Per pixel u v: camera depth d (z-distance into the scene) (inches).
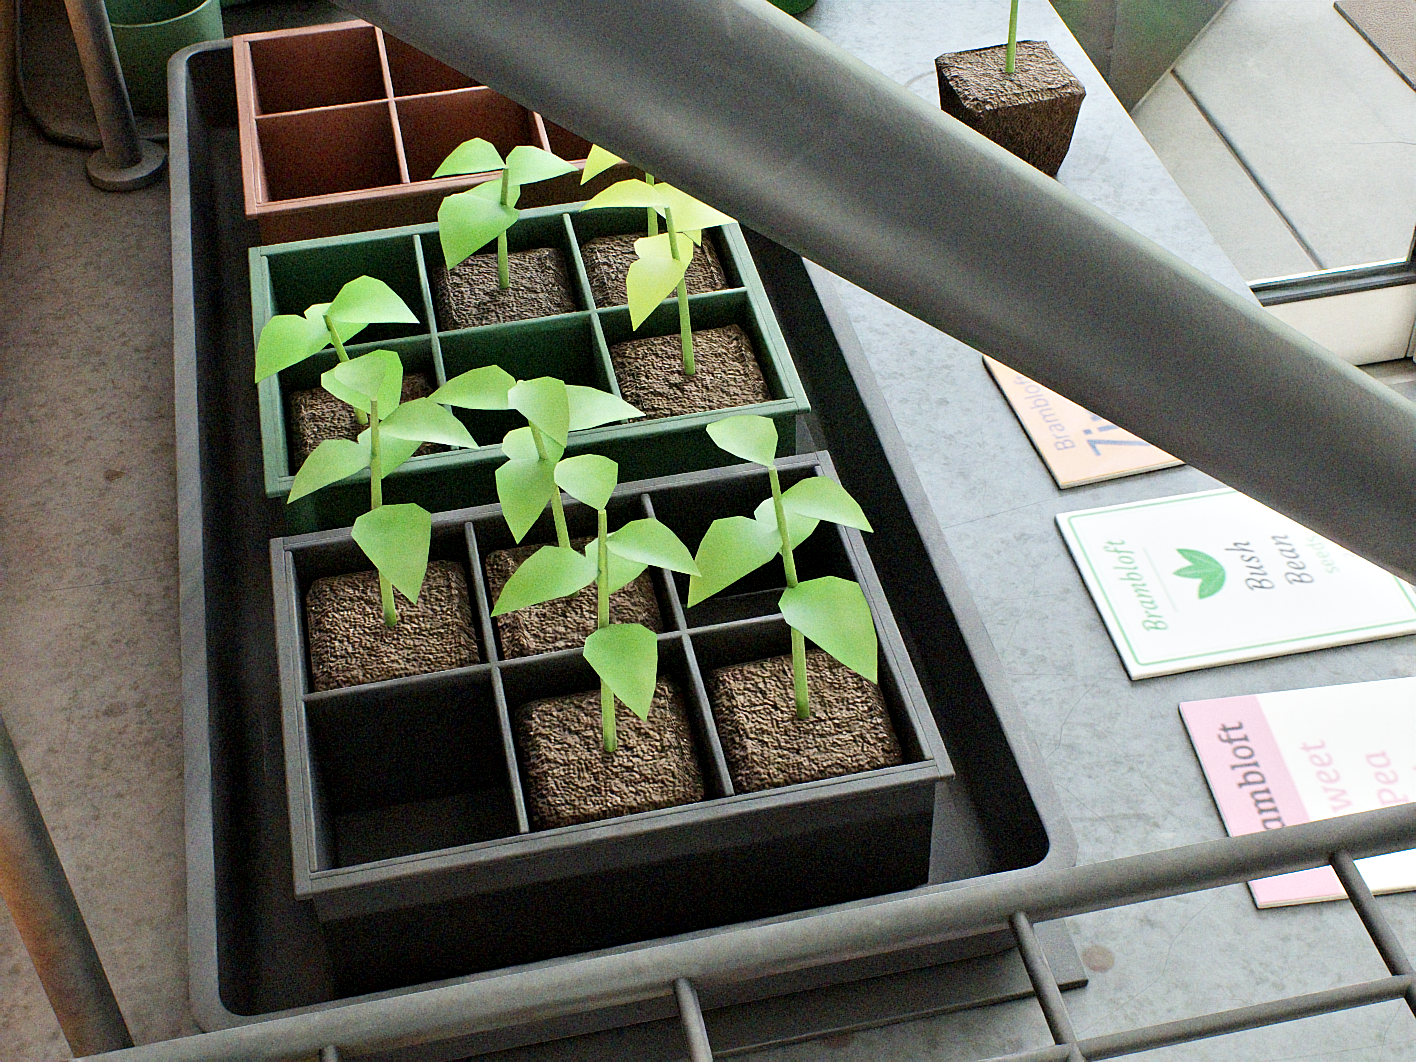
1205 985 22.73
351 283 25.93
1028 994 22.63
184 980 23.16
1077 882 12.08
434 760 24.00
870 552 27.65
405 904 21.57
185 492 26.58
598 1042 22.26
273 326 25.76
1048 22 38.92
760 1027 22.35
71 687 26.62
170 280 33.40
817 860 22.58
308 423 27.04
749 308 28.36
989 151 8.91
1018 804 22.88
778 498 20.64
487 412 28.92
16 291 33.29
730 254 29.20
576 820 21.92
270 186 33.09
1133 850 24.15
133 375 31.53
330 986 22.77
